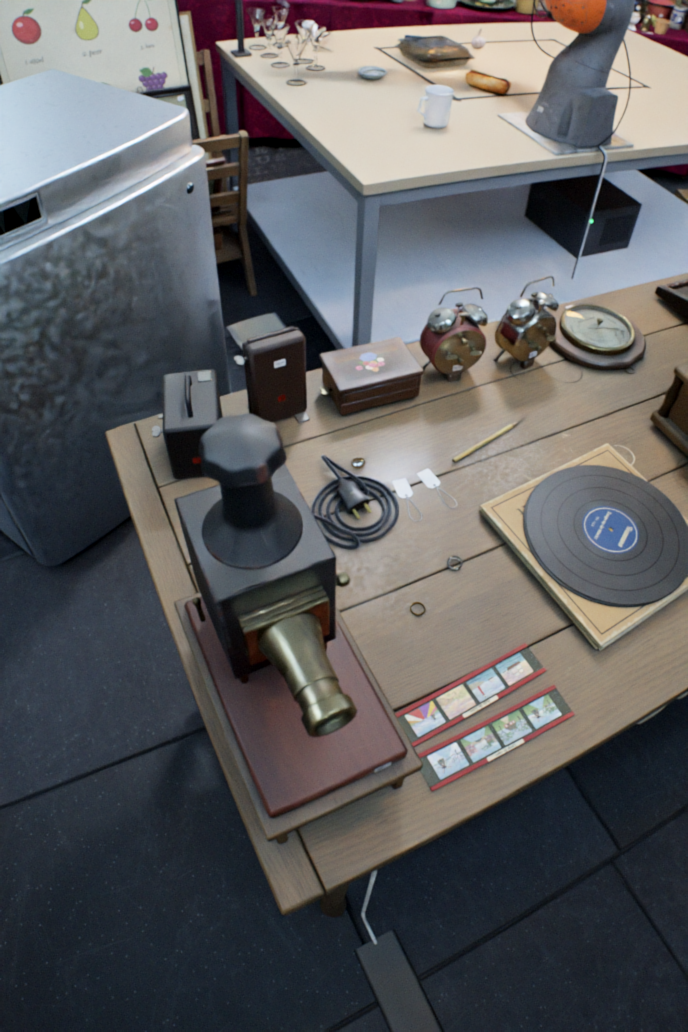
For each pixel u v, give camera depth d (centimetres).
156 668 159.1
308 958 120.4
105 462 165.6
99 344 145.8
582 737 78.7
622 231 254.7
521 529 96.6
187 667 81.3
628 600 89.1
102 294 139.9
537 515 97.9
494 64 235.2
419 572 93.2
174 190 145.2
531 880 132.7
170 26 213.8
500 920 127.2
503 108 203.5
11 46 195.5
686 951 124.3
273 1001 115.1
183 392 98.5
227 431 51.9
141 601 171.0
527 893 130.9
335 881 66.3
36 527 159.0
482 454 108.8
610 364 124.3
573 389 121.1
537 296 116.5
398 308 223.0
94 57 207.8
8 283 120.1
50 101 146.2
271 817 61.8
